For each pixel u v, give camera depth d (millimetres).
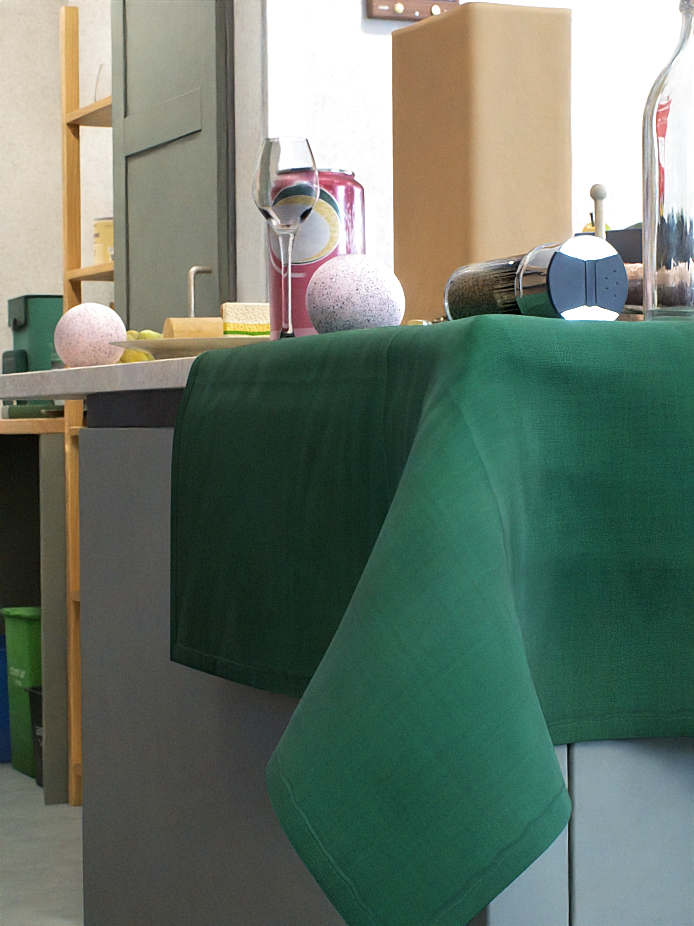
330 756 1027
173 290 4133
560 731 1144
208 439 1408
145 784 1617
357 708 1029
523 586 1100
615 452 1139
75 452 5214
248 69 3823
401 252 1688
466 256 1588
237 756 1448
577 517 1136
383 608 1044
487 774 1013
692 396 1148
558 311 1182
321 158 3821
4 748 5926
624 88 4059
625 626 1154
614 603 1151
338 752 1025
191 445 1433
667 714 1158
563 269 1184
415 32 1663
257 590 1329
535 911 1143
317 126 3817
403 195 1683
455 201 1606
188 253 4056
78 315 1881
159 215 4197
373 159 3860
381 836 1008
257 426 1337
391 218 3875
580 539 1139
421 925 1000
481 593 1042
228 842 1465
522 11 1597
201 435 1419
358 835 1010
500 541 1067
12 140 6393
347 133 3840
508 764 1018
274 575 1309
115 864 1683
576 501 1134
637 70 4069
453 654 1027
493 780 1013
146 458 1605
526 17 1598
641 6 4071
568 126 1611
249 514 1340
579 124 4022
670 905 1175
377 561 1063
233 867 1457
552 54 1606
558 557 1132
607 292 1198
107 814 1699
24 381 1855
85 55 6318
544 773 1028
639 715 1158
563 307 1184
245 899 1438
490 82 1585
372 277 1390
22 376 1860
